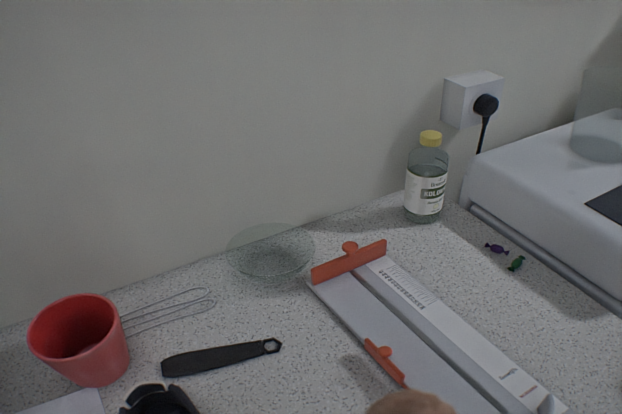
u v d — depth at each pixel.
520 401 0.501
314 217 0.803
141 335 0.620
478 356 0.556
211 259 0.737
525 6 0.732
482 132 0.778
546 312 0.615
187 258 0.727
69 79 0.490
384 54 0.666
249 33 0.556
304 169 0.729
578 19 0.812
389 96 0.718
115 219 0.625
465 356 0.558
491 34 0.736
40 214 0.568
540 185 0.692
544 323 0.600
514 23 0.744
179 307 0.659
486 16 0.708
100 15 0.465
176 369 0.570
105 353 0.510
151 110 0.558
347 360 0.575
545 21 0.775
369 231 0.773
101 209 0.606
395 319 0.612
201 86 0.570
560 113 0.964
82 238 0.618
